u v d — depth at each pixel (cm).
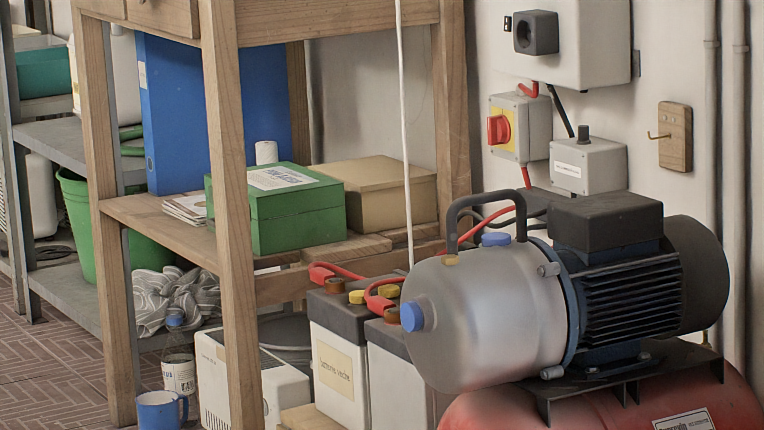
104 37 350.4
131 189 395.3
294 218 295.7
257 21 280.5
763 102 237.9
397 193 305.7
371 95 337.7
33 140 396.7
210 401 334.2
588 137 268.2
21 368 390.4
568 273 222.8
